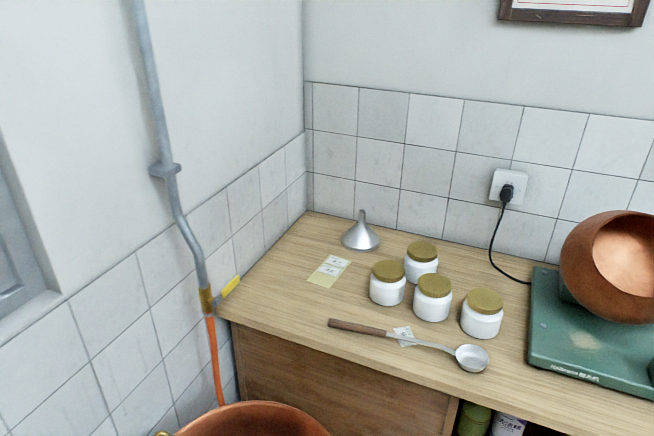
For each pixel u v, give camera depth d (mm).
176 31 837
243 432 1045
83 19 660
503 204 1229
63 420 770
